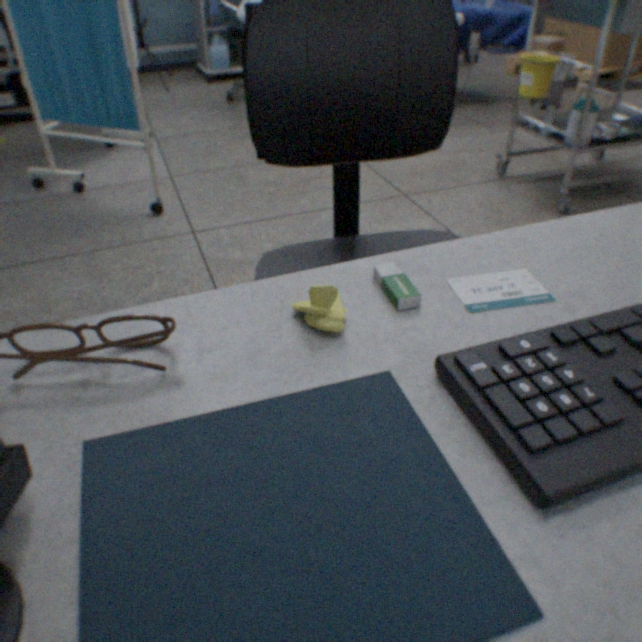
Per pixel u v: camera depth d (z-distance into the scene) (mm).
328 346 418
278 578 265
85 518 292
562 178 2605
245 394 376
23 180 2647
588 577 265
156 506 299
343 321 444
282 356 408
